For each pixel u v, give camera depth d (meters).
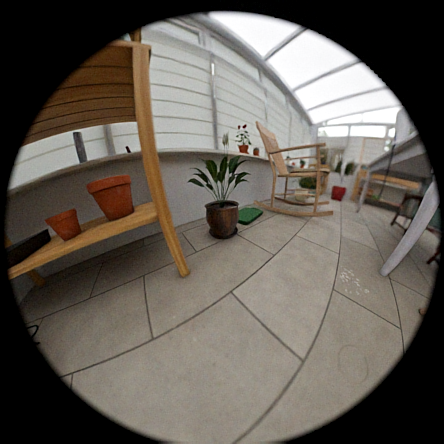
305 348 0.170
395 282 0.200
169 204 0.794
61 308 0.195
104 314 0.242
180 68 0.410
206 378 0.143
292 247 0.550
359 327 0.156
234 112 0.858
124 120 0.315
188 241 0.675
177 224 0.898
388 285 0.208
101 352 0.141
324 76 0.629
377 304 0.179
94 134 0.363
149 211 0.374
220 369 0.161
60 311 0.184
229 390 0.121
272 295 0.330
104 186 0.252
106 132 0.413
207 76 0.539
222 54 0.481
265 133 0.977
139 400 0.080
